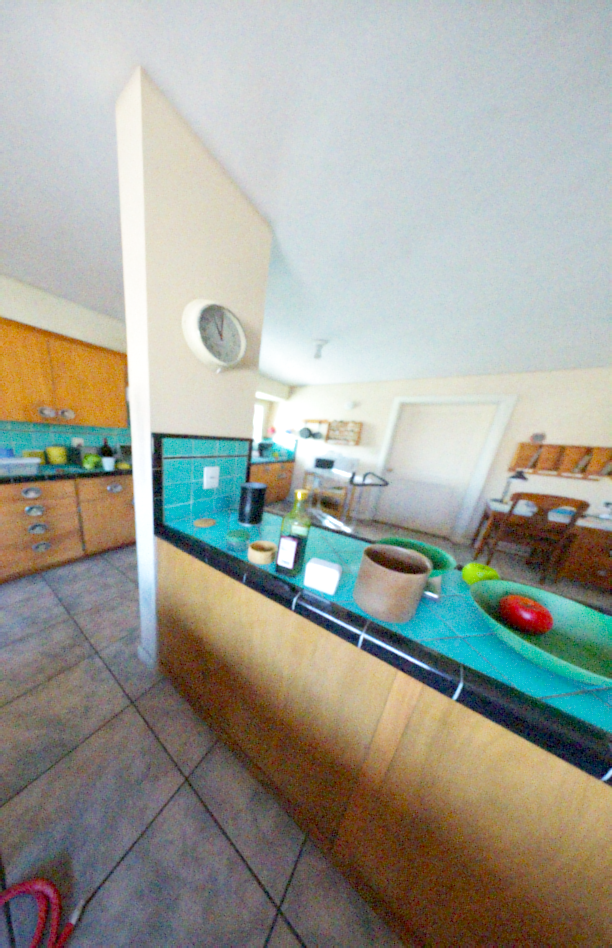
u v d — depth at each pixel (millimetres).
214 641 748
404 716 420
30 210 898
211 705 826
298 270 1110
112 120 613
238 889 555
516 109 539
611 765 276
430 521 2932
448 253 949
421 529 3003
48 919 506
